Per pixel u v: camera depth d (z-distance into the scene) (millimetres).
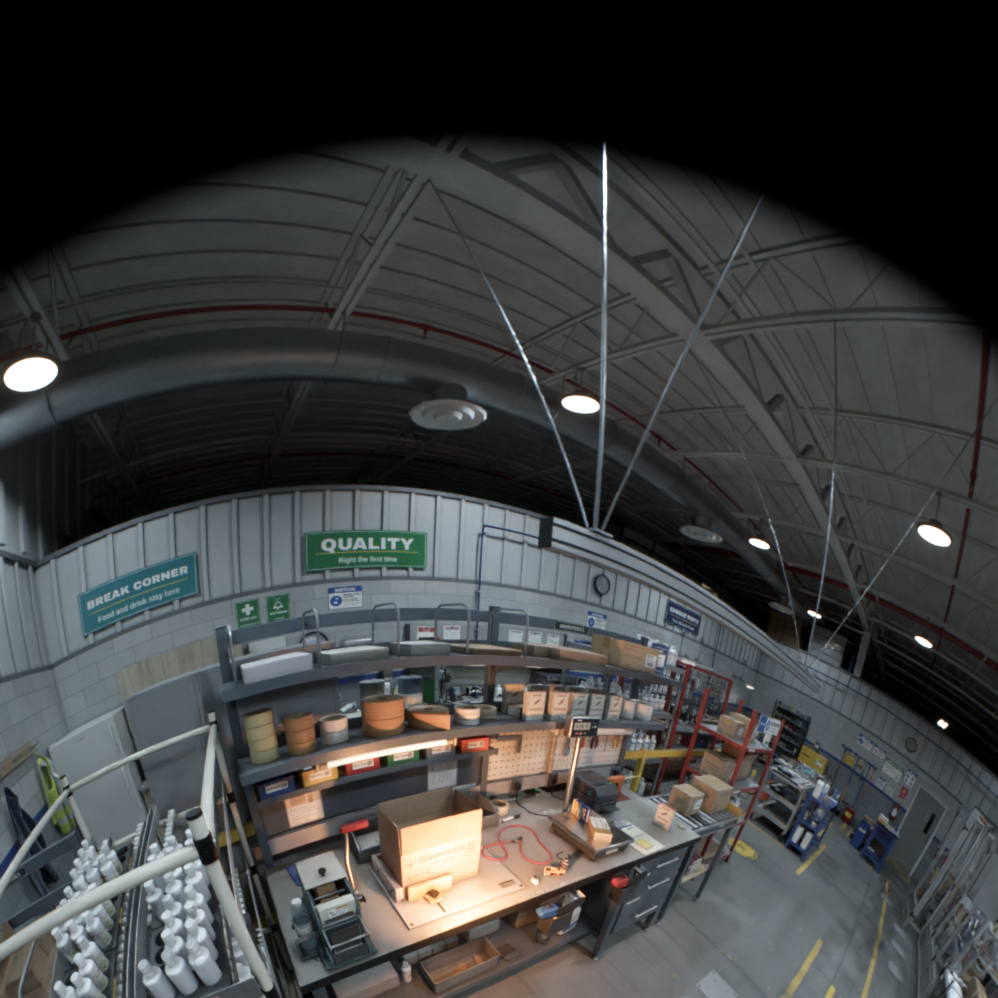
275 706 1343
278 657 985
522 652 1371
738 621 804
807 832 3746
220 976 737
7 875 507
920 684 4033
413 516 2269
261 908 1994
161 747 1043
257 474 2562
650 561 564
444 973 2147
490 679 1570
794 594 3411
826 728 5480
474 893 1572
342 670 998
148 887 746
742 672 6195
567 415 966
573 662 1351
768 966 2557
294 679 942
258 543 1889
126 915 876
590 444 1331
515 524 2673
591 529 471
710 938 2745
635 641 1729
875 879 4071
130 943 769
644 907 2394
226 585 2064
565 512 4365
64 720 1904
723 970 2515
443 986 2030
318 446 2208
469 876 1639
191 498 2586
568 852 1836
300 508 1777
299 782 1449
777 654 1014
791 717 6193
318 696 1413
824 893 3445
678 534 4896
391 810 1487
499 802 2088
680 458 1727
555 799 2240
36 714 1407
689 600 688
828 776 6017
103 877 890
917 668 3395
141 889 886
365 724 1326
